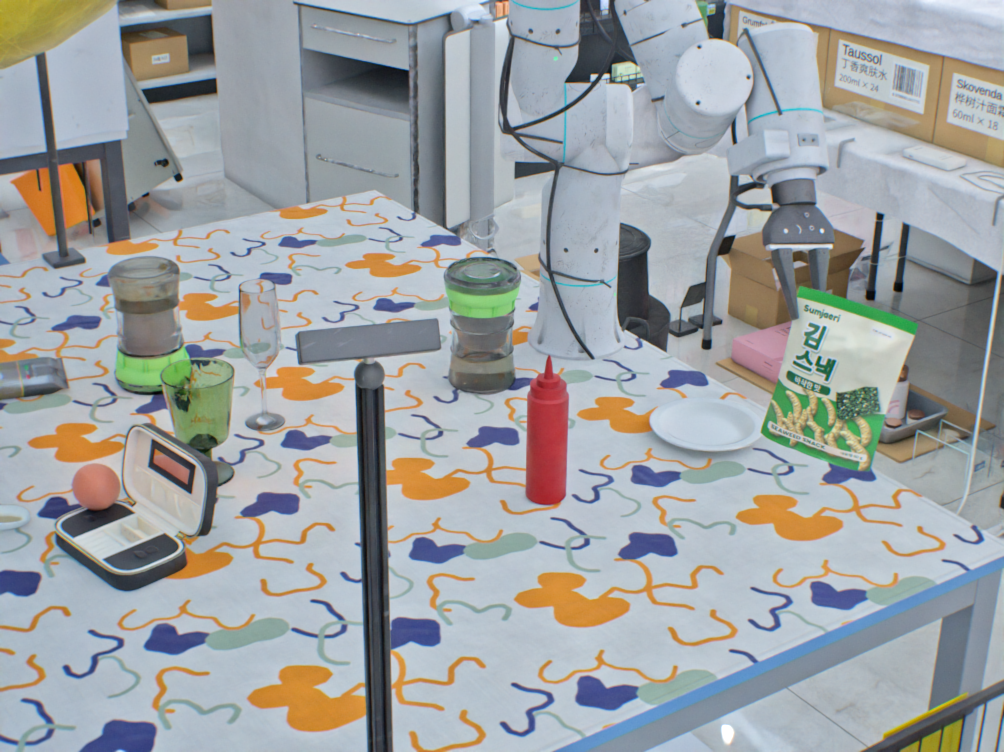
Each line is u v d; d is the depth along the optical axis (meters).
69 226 5.334
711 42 2.061
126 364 2.430
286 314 2.719
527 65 2.374
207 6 6.829
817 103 2.068
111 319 2.692
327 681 1.800
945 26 3.783
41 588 1.962
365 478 1.461
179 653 1.845
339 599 1.948
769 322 4.734
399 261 2.942
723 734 3.065
